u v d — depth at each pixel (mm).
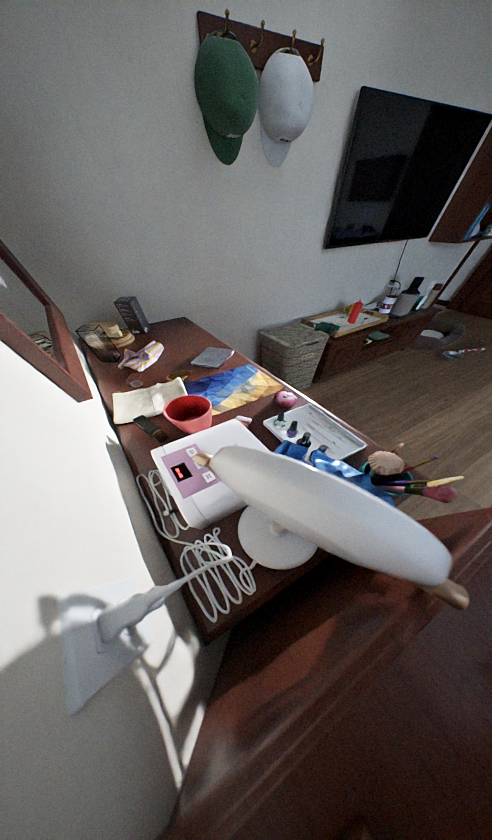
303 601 336
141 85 616
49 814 93
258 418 591
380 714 121
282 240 1131
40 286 832
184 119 696
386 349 1919
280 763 111
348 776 108
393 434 1412
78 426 380
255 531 369
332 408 1603
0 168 611
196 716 203
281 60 656
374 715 121
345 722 119
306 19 662
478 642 140
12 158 608
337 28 702
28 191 660
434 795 104
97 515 263
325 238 1237
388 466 282
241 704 190
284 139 796
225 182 856
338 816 101
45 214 708
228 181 858
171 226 880
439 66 896
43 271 805
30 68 531
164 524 395
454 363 2011
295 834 98
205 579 335
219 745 160
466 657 135
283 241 1138
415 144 1031
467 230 1471
